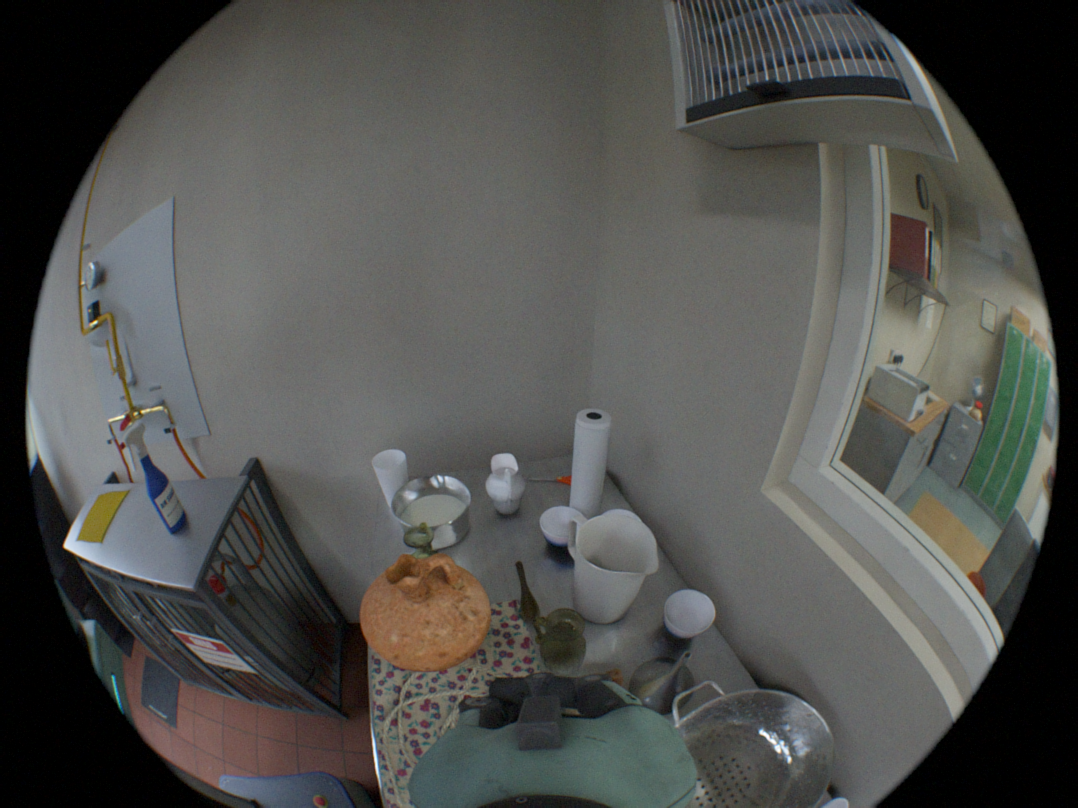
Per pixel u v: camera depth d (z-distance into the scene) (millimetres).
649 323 652
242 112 367
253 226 537
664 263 569
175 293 503
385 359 787
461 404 894
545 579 590
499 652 452
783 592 362
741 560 453
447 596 419
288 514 879
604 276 801
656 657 437
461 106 563
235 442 735
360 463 882
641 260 637
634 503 794
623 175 625
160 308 494
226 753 366
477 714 147
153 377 551
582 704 150
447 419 901
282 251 593
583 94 607
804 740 205
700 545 557
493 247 744
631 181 604
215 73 227
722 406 486
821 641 279
